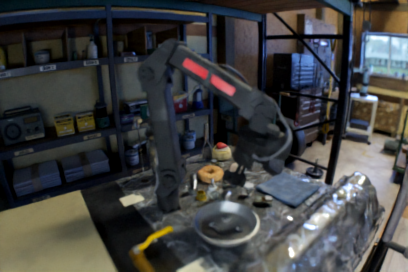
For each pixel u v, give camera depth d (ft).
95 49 4.725
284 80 9.610
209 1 6.198
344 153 10.265
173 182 1.842
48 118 5.537
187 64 1.566
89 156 5.818
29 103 5.133
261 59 8.578
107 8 4.457
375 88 13.514
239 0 6.036
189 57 1.544
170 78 1.761
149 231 1.775
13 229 1.551
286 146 1.562
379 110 12.510
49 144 4.442
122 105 6.784
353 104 13.885
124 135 7.062
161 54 1.521
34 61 4.957
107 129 5.202
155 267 1.422
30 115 4.377
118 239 1.670
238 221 1.780
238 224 1.746
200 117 8.728
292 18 10.714
